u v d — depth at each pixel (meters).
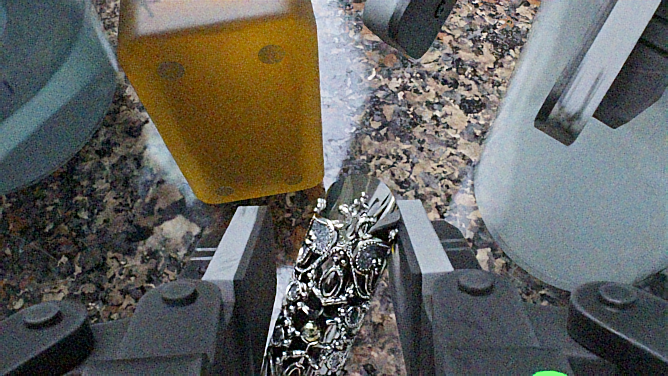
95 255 0.218
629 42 0.065
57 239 0.221
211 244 0.102
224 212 0.226
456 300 0.068
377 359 0.198
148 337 0.062
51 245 0.220
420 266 0.080
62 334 0.063
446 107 0.250
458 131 0.244
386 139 0.242
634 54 0.068
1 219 0.226
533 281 0.211
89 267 0.215
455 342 0.059
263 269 0.100
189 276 0.089
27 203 0.229
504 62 0.263
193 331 0.063
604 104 0.070
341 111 0.250
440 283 0.073
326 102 0.252
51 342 0.061
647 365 0.055
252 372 0.084
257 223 0.101
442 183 0.232
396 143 0.241
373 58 0.264
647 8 0.064
